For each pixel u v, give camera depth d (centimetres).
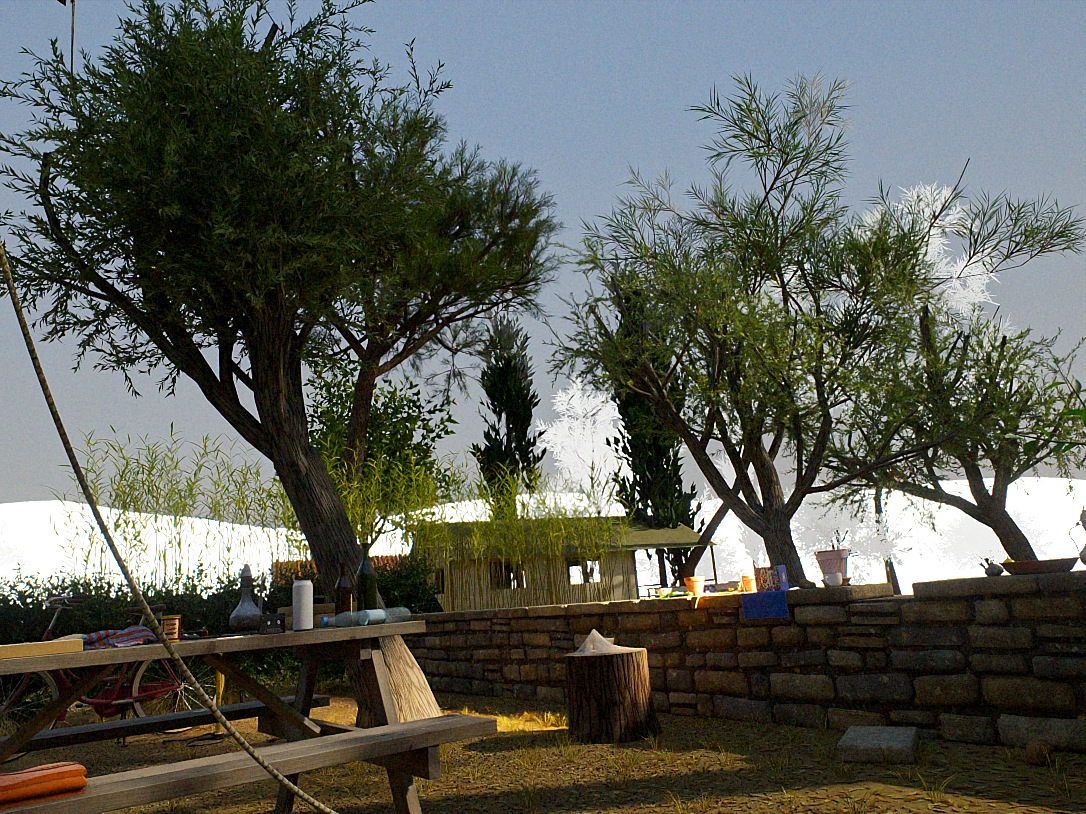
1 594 634.1
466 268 1747.7
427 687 516.6
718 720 433.5
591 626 550.5
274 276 427.2
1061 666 315.0
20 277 480.8
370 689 257.8
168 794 175.9
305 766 195.1
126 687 553.9
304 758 195.5
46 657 203.1
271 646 237.8
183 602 733.7
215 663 258.9
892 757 315.5
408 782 235.8
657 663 496.5
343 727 265.3
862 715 381.8
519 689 611.9
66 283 490.4
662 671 494.0
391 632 262.4
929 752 331.6
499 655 644.0
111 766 458.4
